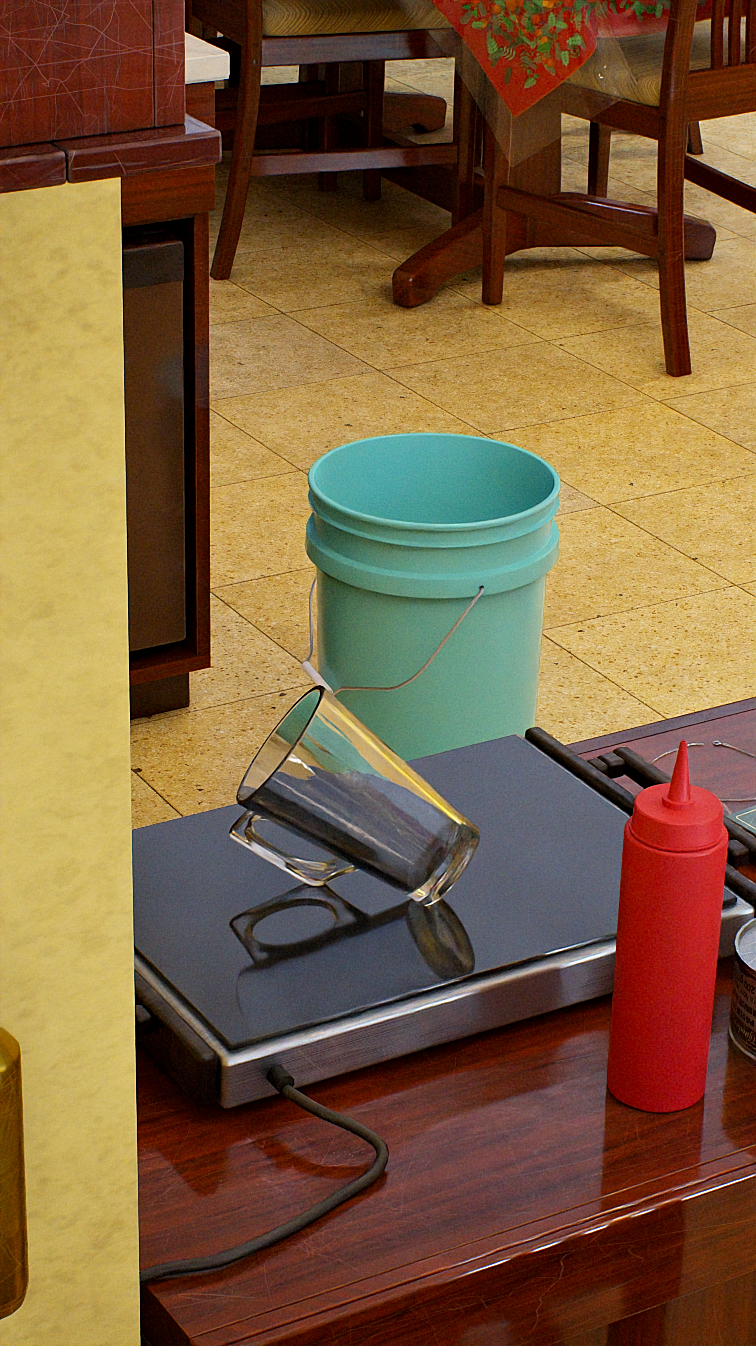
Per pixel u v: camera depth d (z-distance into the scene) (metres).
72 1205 1.327
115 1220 1.343
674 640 4.084
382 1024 1.594
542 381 4.998
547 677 3.971
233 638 4.060
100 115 1.012
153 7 1.007
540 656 3.698
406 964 1.633
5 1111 1.211
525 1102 1.593
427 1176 1.531
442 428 4.791
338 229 5.737
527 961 1.642
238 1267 1.459
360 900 1.695
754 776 1.938
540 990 1.644
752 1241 1.559
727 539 4.406
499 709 3.631
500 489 3.745
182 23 1.014
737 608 4.184
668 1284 1.538
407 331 5.212
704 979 1.558
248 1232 1.485
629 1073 1.582
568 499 4.533
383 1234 1.486
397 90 6.679
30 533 1.184
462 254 5.389
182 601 3.751
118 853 1.266
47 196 1.131
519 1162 1.544
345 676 3.629
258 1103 1.587
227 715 3.849
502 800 1.807
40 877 1.250
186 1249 1.471
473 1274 1.462
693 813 1.525
